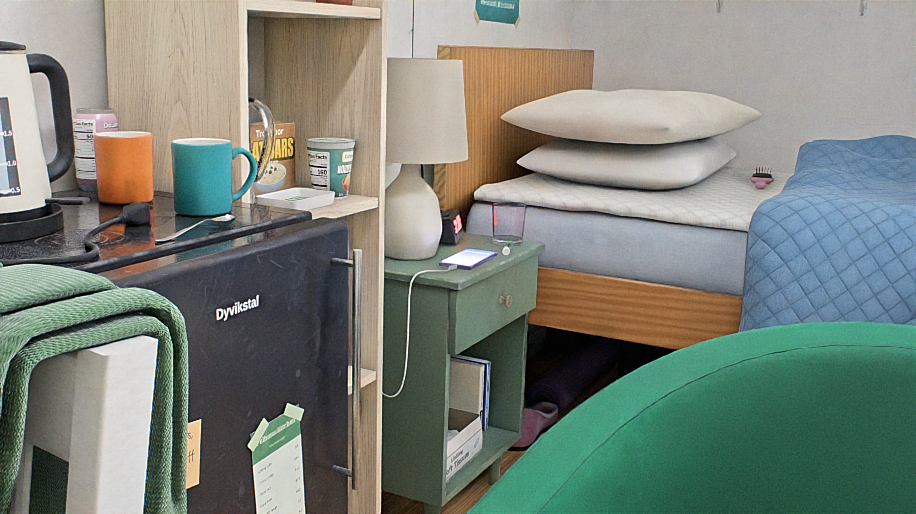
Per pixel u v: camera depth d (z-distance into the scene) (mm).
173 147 1187
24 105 1035
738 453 845
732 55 2983
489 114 2473
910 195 2074
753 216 1987
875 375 829
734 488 844
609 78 3192
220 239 1108
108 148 1243
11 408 477
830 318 1856
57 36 1364
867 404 827
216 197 1199
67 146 1160
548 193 2272
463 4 2488
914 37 2721
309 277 1172
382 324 1764
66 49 1382
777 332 886
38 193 1056
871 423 823
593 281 2177
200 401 1019
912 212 1849
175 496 605
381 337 1767
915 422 804
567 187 2424
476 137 2422
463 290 1835
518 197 2271
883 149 2556
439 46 2237
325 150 1621
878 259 1816
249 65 1724
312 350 1200
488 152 2499
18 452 488
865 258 1827
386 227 1934
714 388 847
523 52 2616
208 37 1327
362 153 1694
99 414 499
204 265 997
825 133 2893
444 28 2413
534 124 2367
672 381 850
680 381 848
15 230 1019
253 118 1755
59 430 543
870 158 2400
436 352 1859
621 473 812
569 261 2233
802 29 2867
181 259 985
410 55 2279
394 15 2189
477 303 1902
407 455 1943
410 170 1946
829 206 1913
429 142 1839
